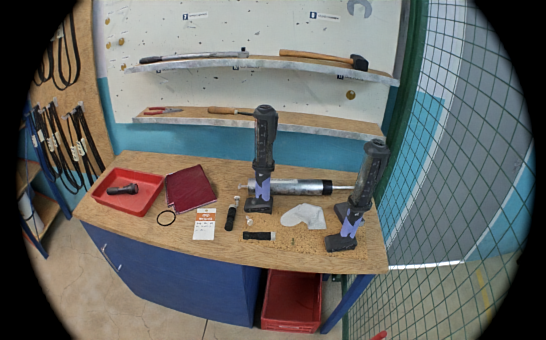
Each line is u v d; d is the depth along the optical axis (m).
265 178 0.702
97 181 0.853
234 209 0.768
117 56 0.751
